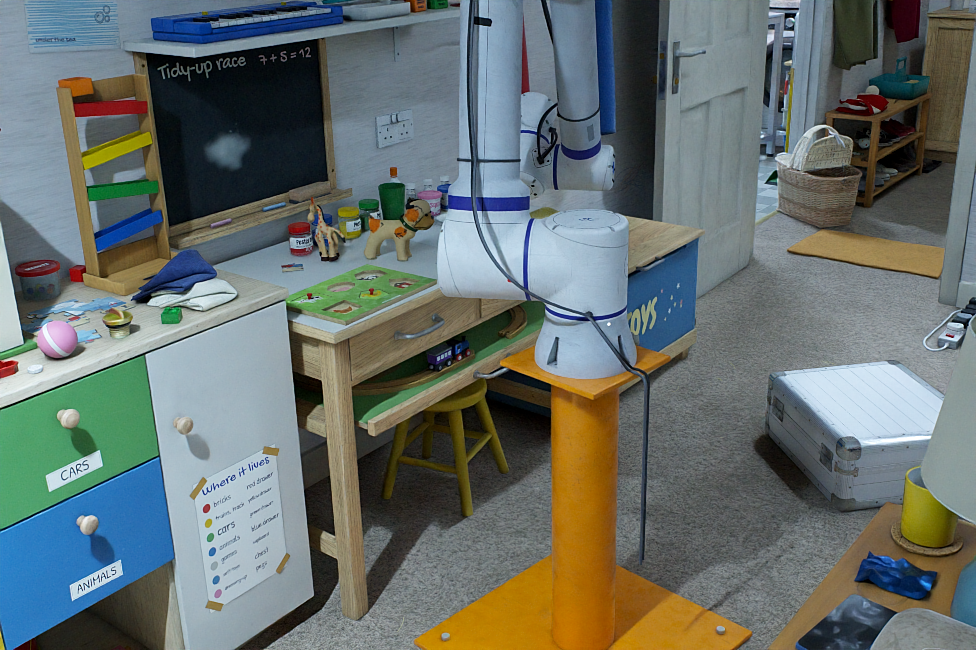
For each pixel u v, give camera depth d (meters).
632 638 2.372
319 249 2.642
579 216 2.064
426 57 3.095
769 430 3.225
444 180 3.094
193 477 2.105
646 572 2.622
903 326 4.043
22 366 1.856
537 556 2.696
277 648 2.389
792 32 6.587
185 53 2.200
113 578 2.001
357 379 2.314
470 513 2.875
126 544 2.009
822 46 5.397
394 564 2.679
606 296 2.025
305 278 2.500
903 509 1.606
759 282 4.534
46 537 1.870
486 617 2.453
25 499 1.823
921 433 2.818
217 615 2.231
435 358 2.542
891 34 6.166
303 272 2.540
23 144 2.190
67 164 2.276
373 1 2.818
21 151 2.190
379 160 3.027
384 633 2.428
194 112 2.491
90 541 1.944
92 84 2.162
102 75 2.298
